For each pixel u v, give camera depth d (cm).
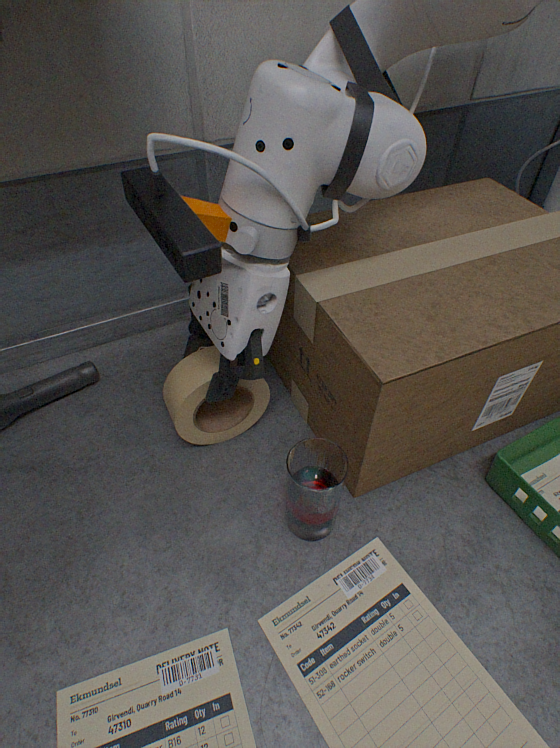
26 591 45.1
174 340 70.5
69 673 40.4
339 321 43.8
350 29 38.7
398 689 40.1
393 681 40.5
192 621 43.5
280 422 60.0
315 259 51.1
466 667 41.4
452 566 47.6
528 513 49.8
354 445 47.9
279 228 38.1
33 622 43.2
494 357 44.1
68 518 50.3
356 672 40.9
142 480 53.7
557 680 40.9
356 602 45.0
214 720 38.3
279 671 40.9
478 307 45.7
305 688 40.0
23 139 50.2
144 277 68.0
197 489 53.1
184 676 40.4
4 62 45.4
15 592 45.0
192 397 49.9
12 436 57.6
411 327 43.4
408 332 42.9
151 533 49.4
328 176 36.7
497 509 52.2
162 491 52.8
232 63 54.9
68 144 52.4
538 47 74.0
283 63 33.4
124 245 63.4
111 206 59.2
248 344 43.9
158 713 38.6
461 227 56.7
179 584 45.8
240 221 37.5
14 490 52.5
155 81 52.4
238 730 37.9
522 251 53.2
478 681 40.7
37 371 65.4
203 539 49.0
